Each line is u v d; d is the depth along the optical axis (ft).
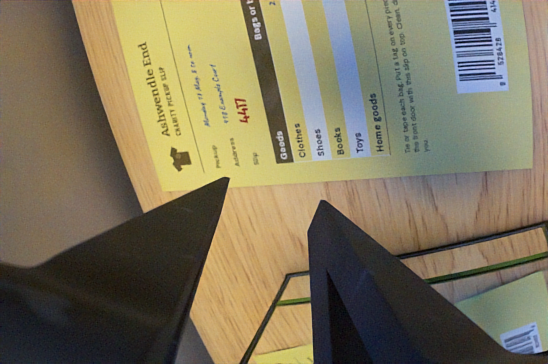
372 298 0.228
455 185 0.662
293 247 0.823
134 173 0.884
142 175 0.879
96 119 0.885
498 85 0.567
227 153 0.780
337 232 0.294
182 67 0.737
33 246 0.691
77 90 0.836
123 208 0.937
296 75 0.678
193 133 0.787
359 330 0.233
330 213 0.315
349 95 0.662
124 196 0.945
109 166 0.910
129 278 0.171
